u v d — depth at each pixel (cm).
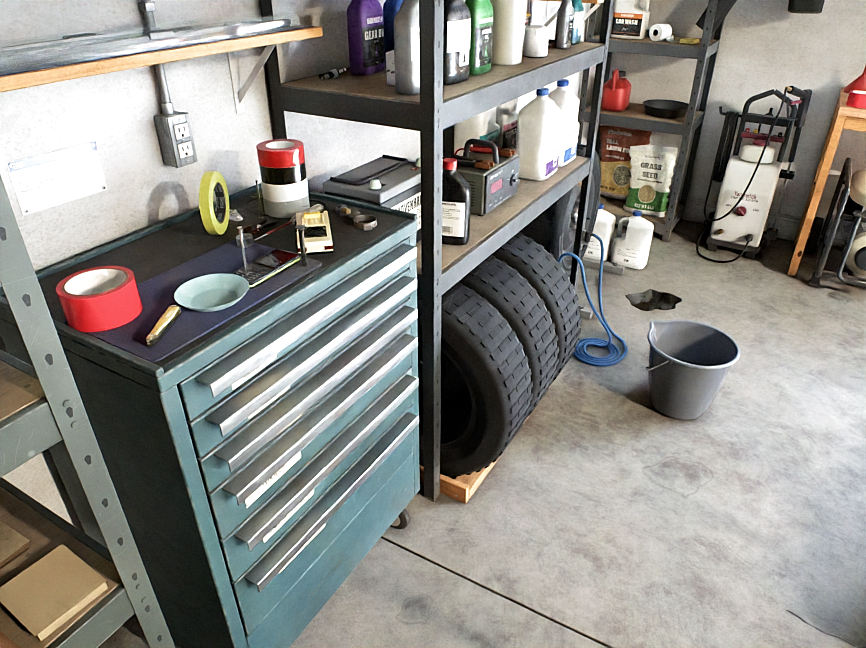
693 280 318.7
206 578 110.1
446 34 143.5
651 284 314.5
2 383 74.0
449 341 167.6
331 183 155.4
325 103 144.3
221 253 119.0
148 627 95.0
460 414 197.4
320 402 122.6
